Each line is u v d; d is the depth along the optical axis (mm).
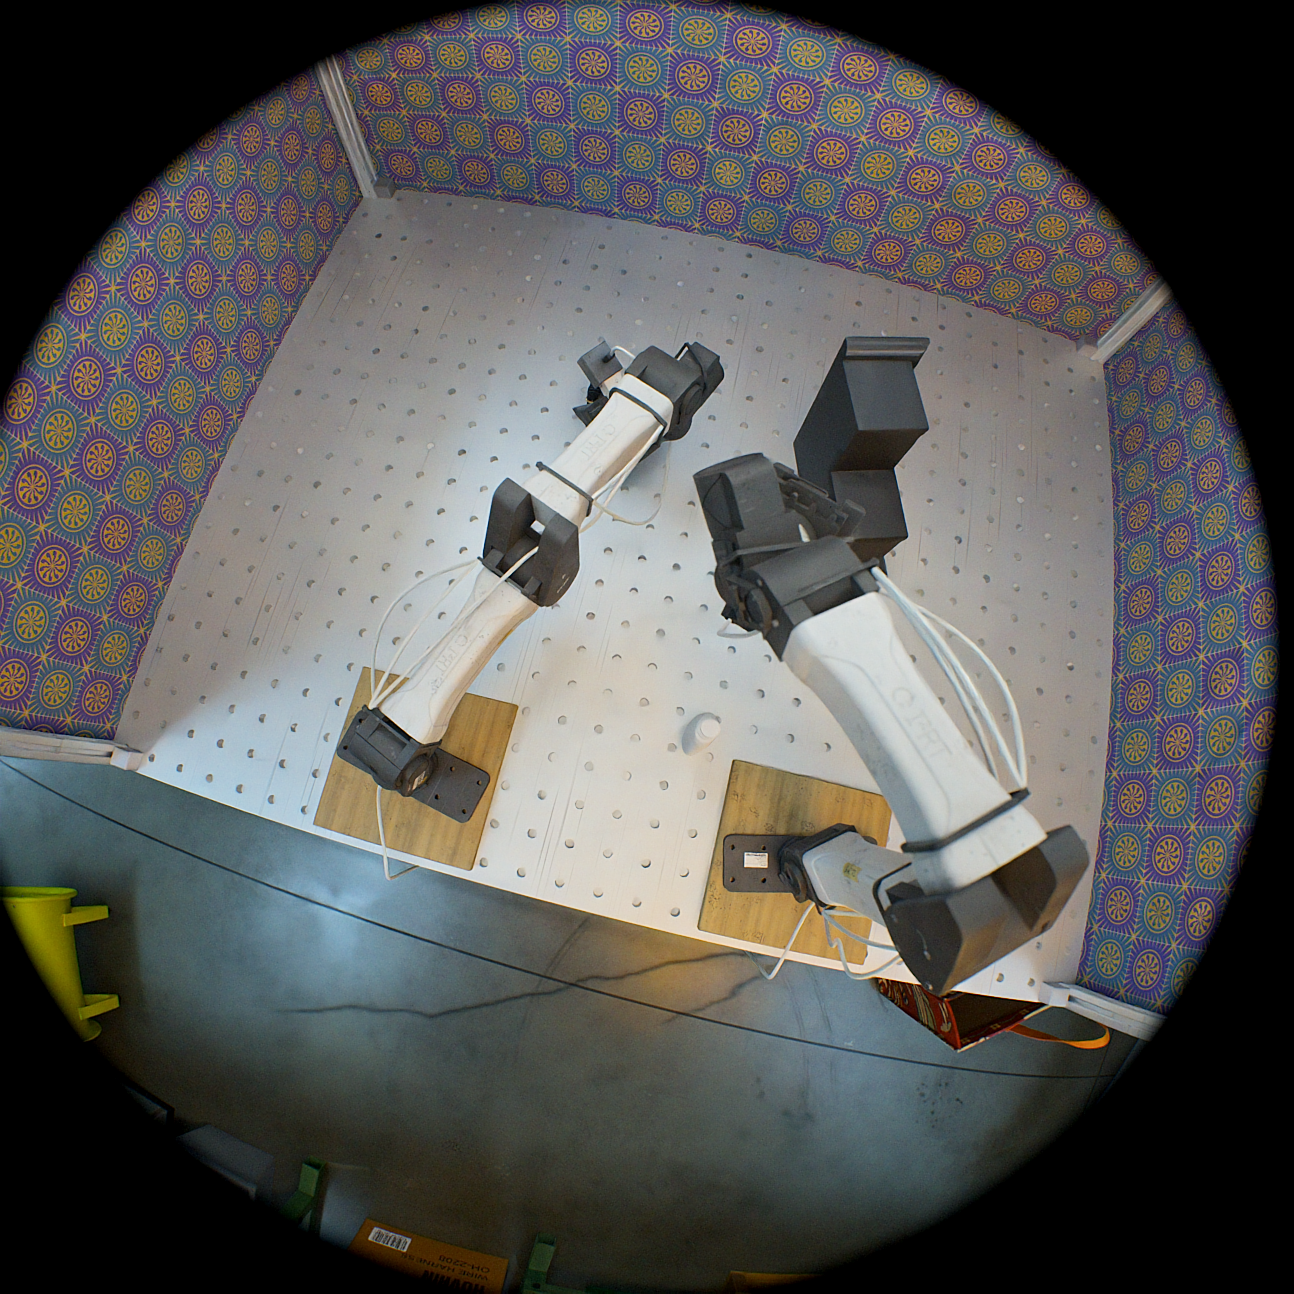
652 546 826
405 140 873
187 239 646
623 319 912
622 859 733
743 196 864
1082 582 823
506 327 907
